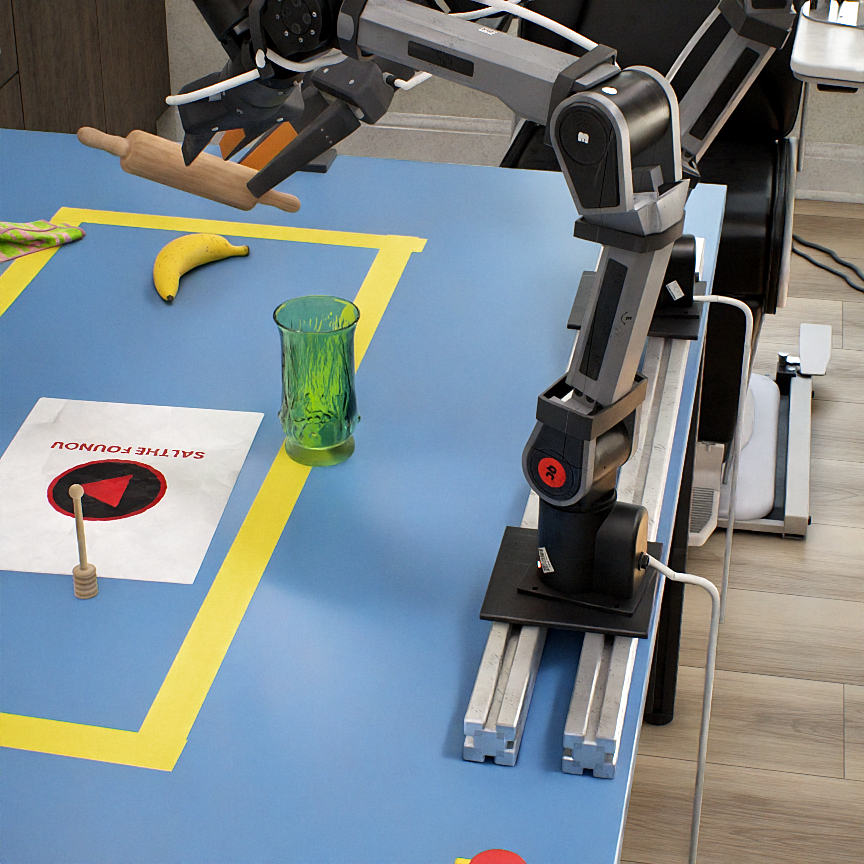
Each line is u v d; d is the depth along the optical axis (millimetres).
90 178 2505
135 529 1770
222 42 1589
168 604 1669
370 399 1991
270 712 1539
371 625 1643
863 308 4099
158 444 1906
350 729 1521
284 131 1918
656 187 1443
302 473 1861
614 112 1370
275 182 1877
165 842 1406
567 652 1611
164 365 2054
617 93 1388
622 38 3461
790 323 4035
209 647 1614
